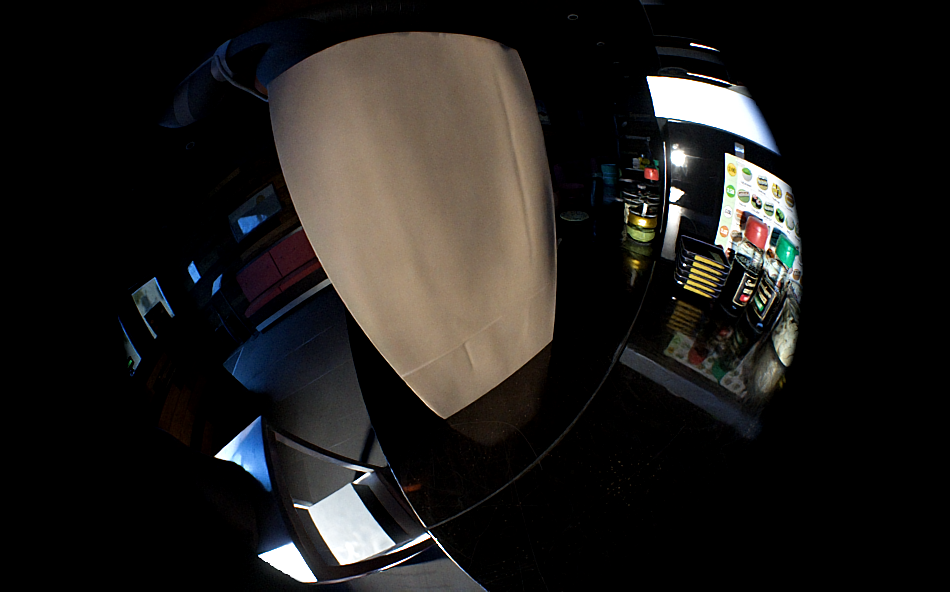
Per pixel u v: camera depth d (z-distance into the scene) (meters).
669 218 0.200
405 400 0.194
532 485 0.091
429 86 0.059
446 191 0.083
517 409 0.158
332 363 1.218
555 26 0.917
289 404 0.900
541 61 2.007
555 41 1.324
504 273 0.122
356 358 0.266
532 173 0.104
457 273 0.103
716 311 0.111
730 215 0.080
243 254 1.724
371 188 0.068
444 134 0.072
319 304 2.116
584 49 1.347
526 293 0.143
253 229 1.728
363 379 0.230
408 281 0.092
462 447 0.138
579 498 0.064
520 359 0.186
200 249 1.134
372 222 0.074
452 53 0.054
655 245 0.281
